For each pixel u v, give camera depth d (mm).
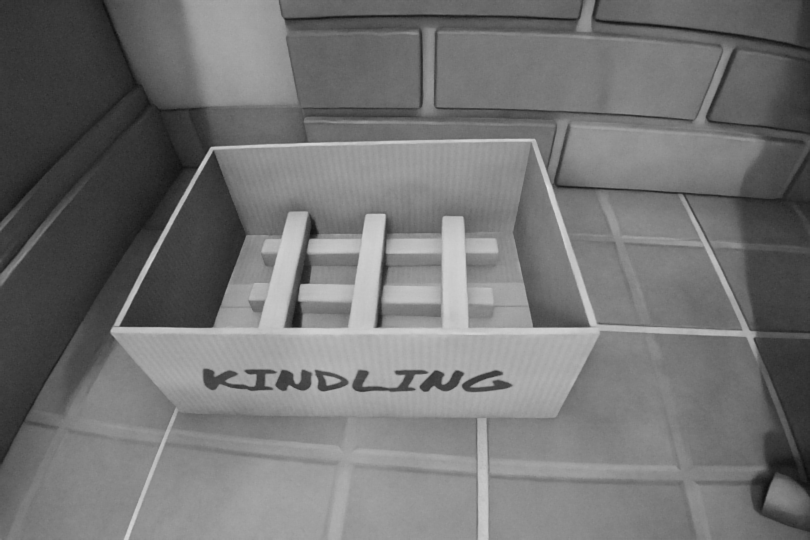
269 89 405
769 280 335
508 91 355
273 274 310
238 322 324
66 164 322
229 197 352
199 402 268
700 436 256
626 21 302
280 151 323
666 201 403
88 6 329
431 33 333
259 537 232
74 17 316
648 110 352
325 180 342
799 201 398
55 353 313
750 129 356
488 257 343
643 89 339
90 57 341
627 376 286
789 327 304
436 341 211
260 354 224
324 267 358
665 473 243
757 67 310
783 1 268
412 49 336
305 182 344
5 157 273
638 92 342
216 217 329
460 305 285
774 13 276
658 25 302
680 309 320
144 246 398
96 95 354
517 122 376
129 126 393
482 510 239
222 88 407
